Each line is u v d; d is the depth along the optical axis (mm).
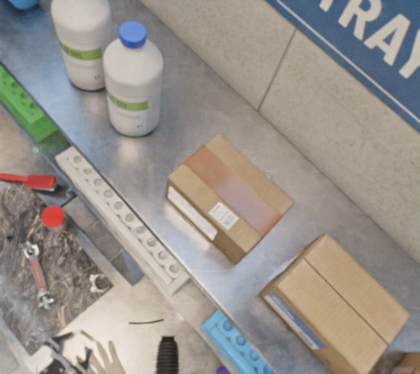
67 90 765
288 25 620
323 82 637
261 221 621
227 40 749
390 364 646
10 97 1068
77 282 1482
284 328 645
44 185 1538
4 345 1734
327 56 600
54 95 757
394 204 683
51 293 1453
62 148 1128
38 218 1556
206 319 998
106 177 705
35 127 1070
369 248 723
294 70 668
